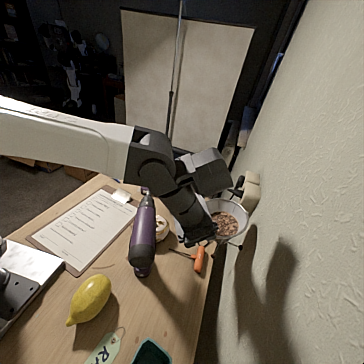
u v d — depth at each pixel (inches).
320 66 14.25
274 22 96.55
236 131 73.83
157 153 7.76
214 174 9.57
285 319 8.00
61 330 14.52
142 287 17.82
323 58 14.26
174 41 44.89
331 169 8.31
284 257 9.67
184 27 42.62
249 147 38.33
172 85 48.96
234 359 11.69
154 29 45.16
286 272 9.04
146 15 44.25
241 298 13.72
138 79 53.66
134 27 46.62
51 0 128.85
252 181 20.04
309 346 6.36
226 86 45.94
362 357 4.53
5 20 109.11
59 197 63.94
